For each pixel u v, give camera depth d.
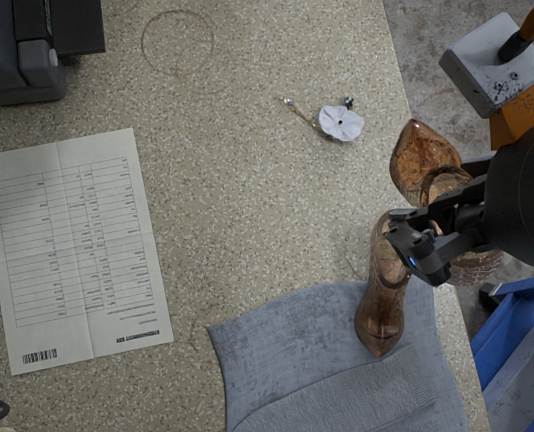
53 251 0.761
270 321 0.758
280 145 0.794
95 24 0.754
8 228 0.763
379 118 0.805
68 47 0.748
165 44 0.808
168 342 0.751
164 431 0.735
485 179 0.373
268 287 0.766
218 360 0.750
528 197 0.311
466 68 0.324
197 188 0.781
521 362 1.364
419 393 0.746
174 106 0.796
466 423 0.750
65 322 0.749
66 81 0.795
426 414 0.750
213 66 0.806
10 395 0.735
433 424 0.748
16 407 0.733
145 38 0.808
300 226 0.779
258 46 0.813
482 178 0.379
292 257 0.773
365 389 0.744
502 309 1.476
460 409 0.752
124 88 0.797
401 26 1.795
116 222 0.770
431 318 0.767
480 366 1.439
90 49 0.744
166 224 0.773
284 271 0.770
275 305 0.762
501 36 0.329
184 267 0.766
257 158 0.790
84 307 0.753
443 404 0.752
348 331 0.761
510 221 0.329
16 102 0.771
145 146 0.787
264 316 0.759
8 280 0.754
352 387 0.744
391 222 0.460
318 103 0.805
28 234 0.763
